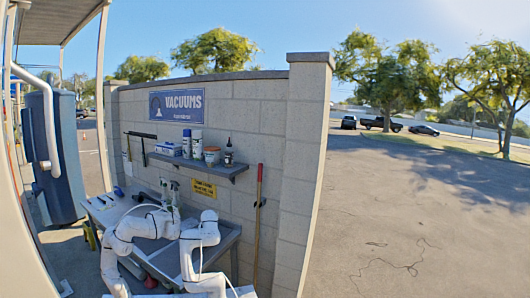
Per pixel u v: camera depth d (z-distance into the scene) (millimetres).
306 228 1075
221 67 21834
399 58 17346
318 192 1129
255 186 1293
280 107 1134
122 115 1911
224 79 1242
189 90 1408
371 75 16519
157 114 1616
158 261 1002
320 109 943
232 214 1421
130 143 1905
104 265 651
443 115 49123
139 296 809
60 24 2179
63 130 2078
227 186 1395
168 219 813
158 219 766
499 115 42539
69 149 2202
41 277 175
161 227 770
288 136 1037
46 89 1681
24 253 159
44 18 1804
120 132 1980
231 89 1254
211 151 1210
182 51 20371
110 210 1448
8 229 143
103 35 2031
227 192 1404
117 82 1843
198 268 1005
